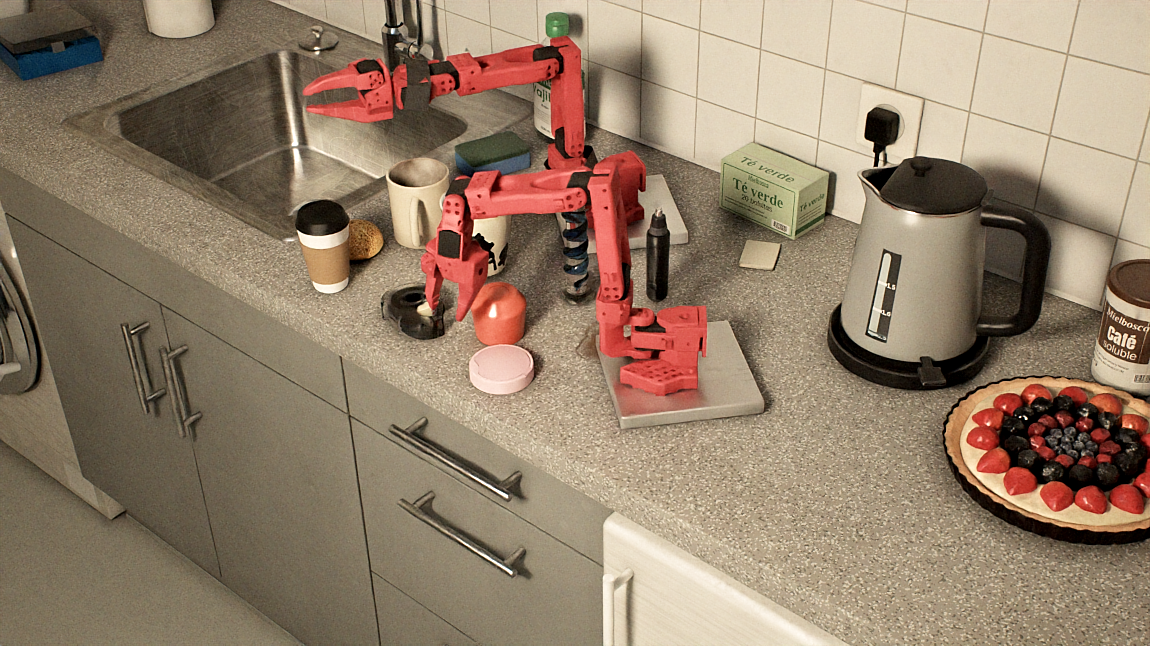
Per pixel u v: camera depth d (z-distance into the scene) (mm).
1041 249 1512
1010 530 1414
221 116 2357
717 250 1851
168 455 2350
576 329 1712
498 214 1507
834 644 1381
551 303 1759
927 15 1694
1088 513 1399
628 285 1562
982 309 1727
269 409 2030
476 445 1704
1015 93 1664
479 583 1852
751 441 1533
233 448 2170
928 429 1544
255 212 1952
